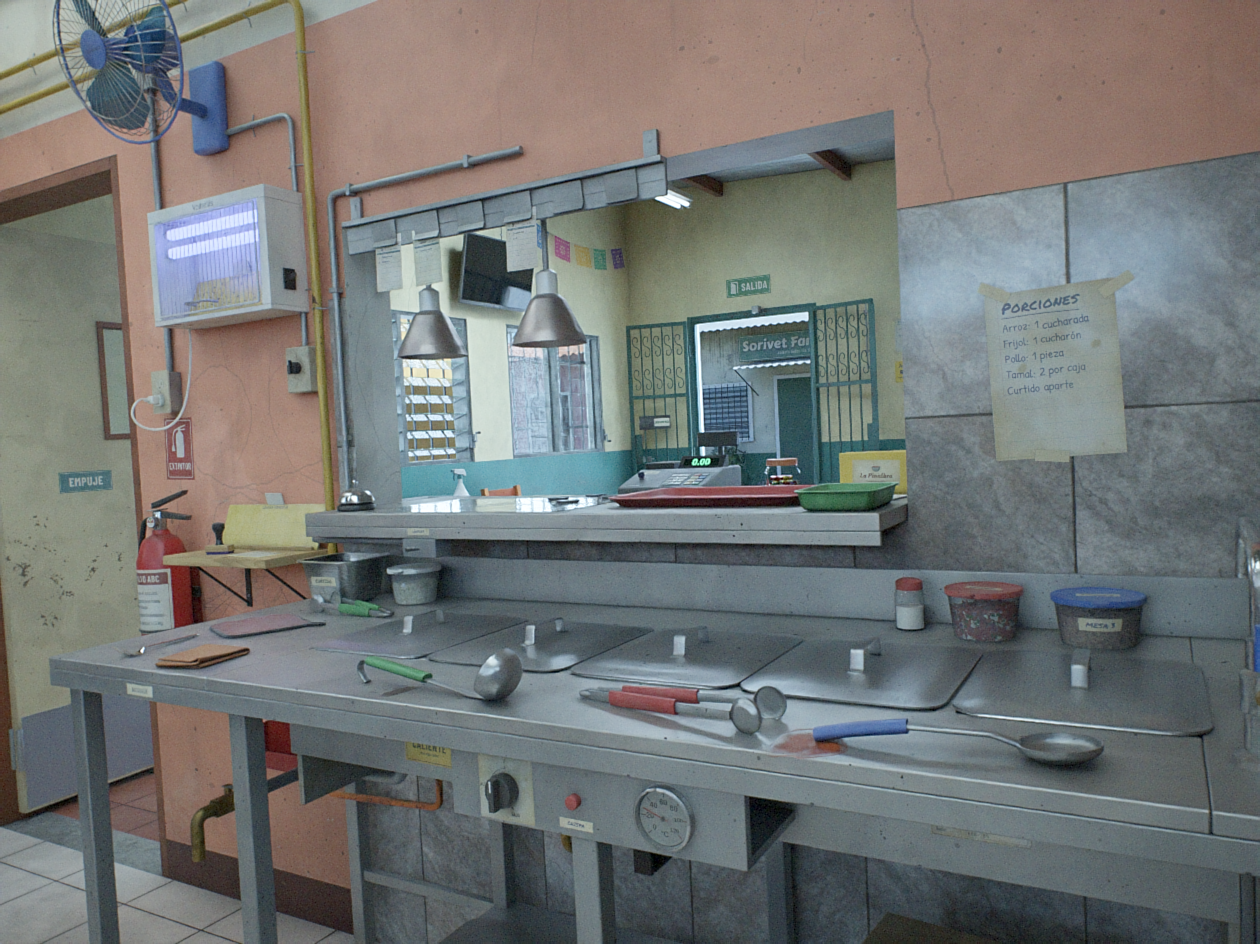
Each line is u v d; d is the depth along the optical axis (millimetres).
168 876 2733
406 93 2108
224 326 2461
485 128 2007
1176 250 1400
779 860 1704
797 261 6991
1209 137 1371
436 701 1258
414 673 1313
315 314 2237
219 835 2605
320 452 2315
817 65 1647
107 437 3504
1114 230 1438
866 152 6428
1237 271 1364
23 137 2859
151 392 2629
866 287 6751
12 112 2879
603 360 7342
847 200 6779
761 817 1158
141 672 1538
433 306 2165
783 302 7064
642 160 1794
